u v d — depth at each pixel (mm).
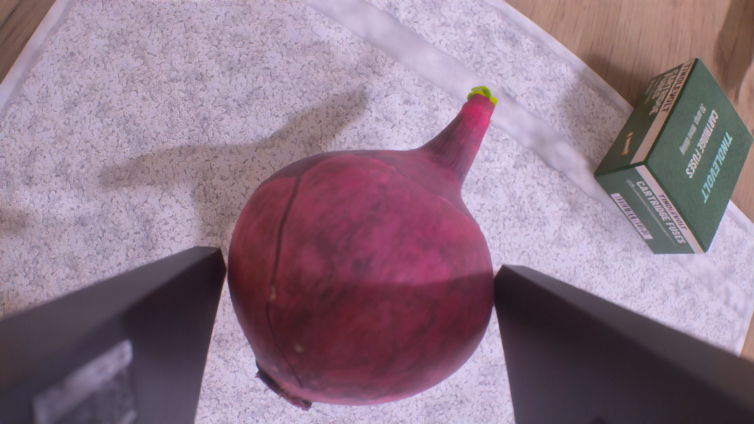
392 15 164
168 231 140
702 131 153
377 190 90
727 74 214
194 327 82
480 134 121
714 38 215
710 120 155
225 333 141
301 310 82
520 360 89
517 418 86
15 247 127
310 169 97
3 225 126
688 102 152
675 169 146
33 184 130
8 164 128
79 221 133
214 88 147
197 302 84
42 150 132
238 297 94
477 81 169
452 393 156
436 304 84
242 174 147
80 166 135
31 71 132
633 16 198
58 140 133
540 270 167
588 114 179
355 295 80
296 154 152
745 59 221
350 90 158
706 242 148
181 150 143
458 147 117
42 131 132
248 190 147
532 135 172
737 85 216
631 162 152
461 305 88
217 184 145
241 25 151
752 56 223
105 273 134
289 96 153
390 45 162
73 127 135
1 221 126
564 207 172
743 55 221
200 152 145
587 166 176
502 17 174
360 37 160
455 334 87
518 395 88
